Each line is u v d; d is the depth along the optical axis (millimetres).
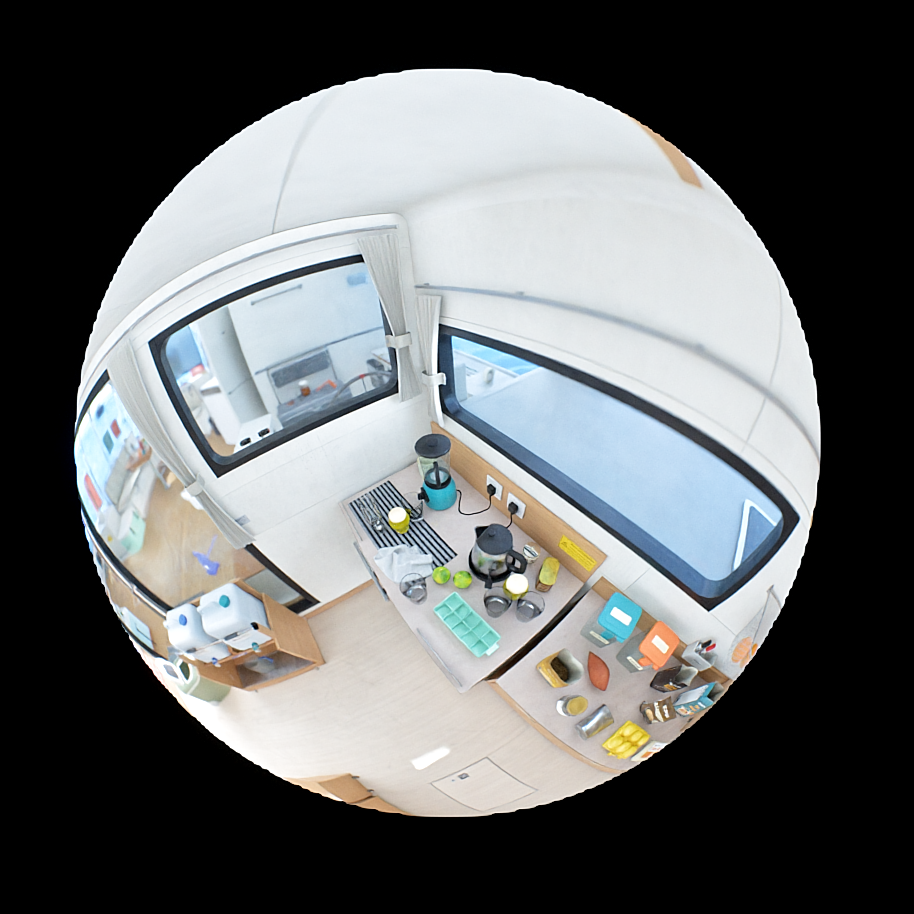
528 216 434
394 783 551
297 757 569
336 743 771
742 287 170
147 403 464
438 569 853
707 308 252
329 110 75
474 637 702
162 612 673
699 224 174
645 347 389
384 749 787
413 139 194
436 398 1086
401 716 989
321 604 1496
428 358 993
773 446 206
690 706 215
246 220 316
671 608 497
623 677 495
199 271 437
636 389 443
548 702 499
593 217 331
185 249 255
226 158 67
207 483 748
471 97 88
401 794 456
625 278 355
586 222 348
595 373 510
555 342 561
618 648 582
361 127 135
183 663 679
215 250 398
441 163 299
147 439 495
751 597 241
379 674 1208
